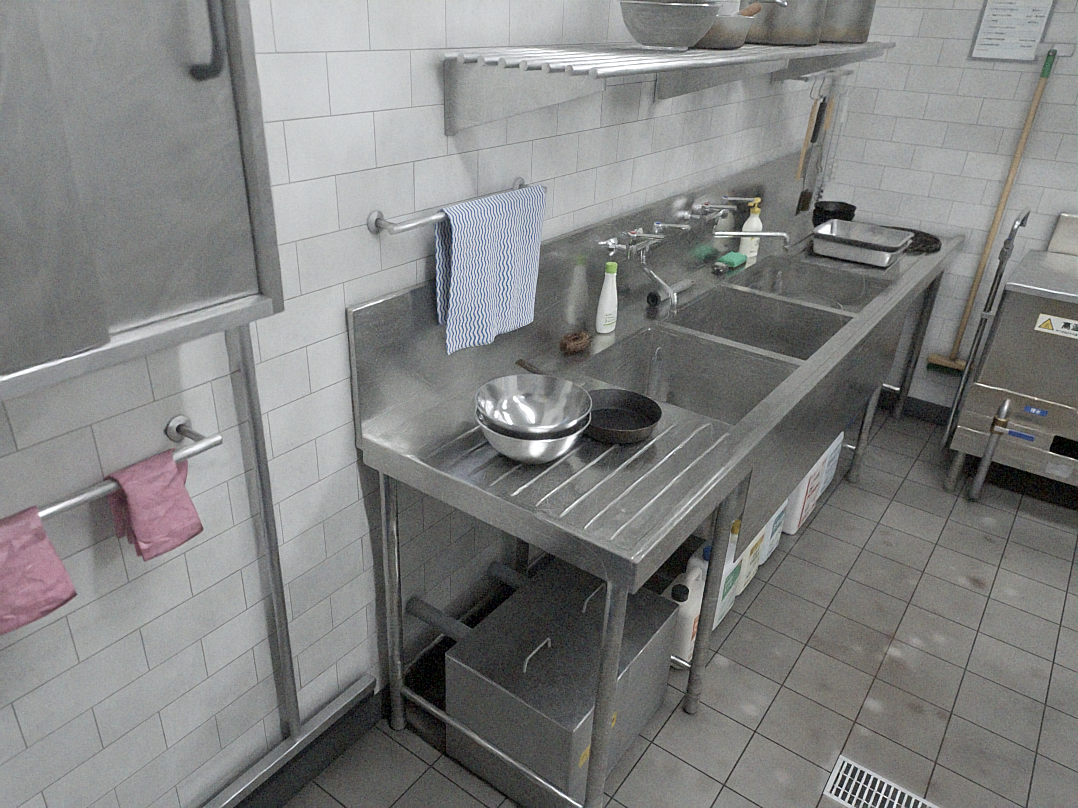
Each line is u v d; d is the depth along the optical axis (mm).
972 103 3210
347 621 1850
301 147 1354
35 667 1251
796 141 3347
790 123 3224
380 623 1959
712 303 2733
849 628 2478
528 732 1768
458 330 1737
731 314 2730
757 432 1755
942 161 3338
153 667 1435
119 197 896
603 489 1560
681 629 2210
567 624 1956
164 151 921
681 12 1724
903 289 2699
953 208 3375
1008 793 1992
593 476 1600
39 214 816
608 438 1698
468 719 1892
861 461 3194
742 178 2934
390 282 1625
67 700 1315
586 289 2245
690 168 2603
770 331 2669
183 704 1520
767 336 2681
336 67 1363
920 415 3753
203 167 965
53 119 801
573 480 1584
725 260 2897
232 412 1403
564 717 1706
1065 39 2980
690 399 2379
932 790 1986
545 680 1795
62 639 1273
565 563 2165
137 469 1181
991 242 3295
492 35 1652
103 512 1261
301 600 1699
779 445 1946
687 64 1578
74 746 1353
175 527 1220
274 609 1595
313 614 1744
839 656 2370
